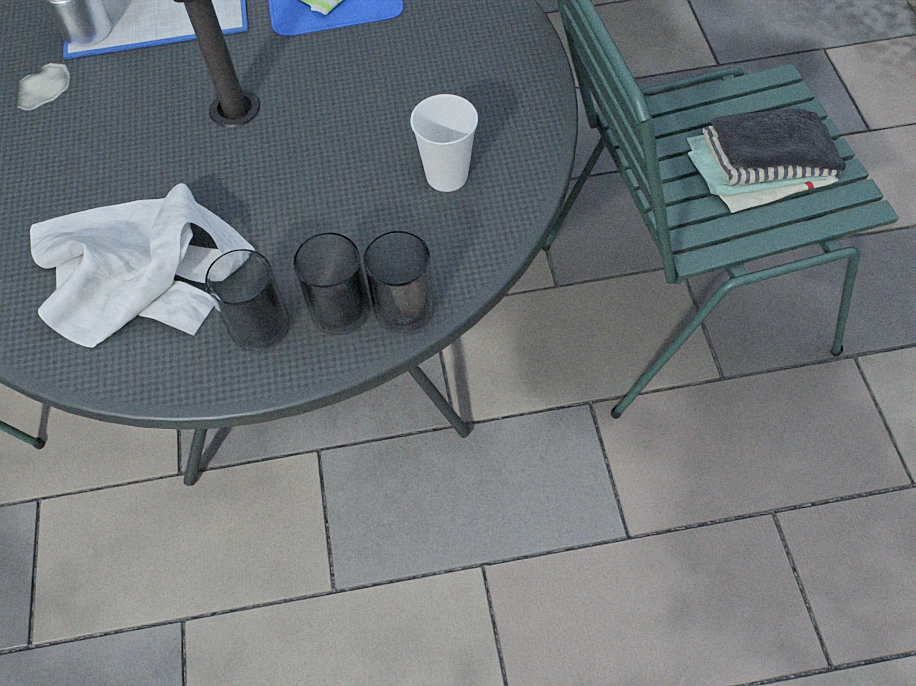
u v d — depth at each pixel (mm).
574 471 1753
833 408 1796
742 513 1697
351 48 1349
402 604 1638
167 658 1608
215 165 1243
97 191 1228
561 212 1923
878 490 1711
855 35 2324
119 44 1369
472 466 1768
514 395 1843
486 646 1594
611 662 1571
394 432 1813
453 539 1695
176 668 1599
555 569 1658
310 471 1778
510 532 1697
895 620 1585
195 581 1677
